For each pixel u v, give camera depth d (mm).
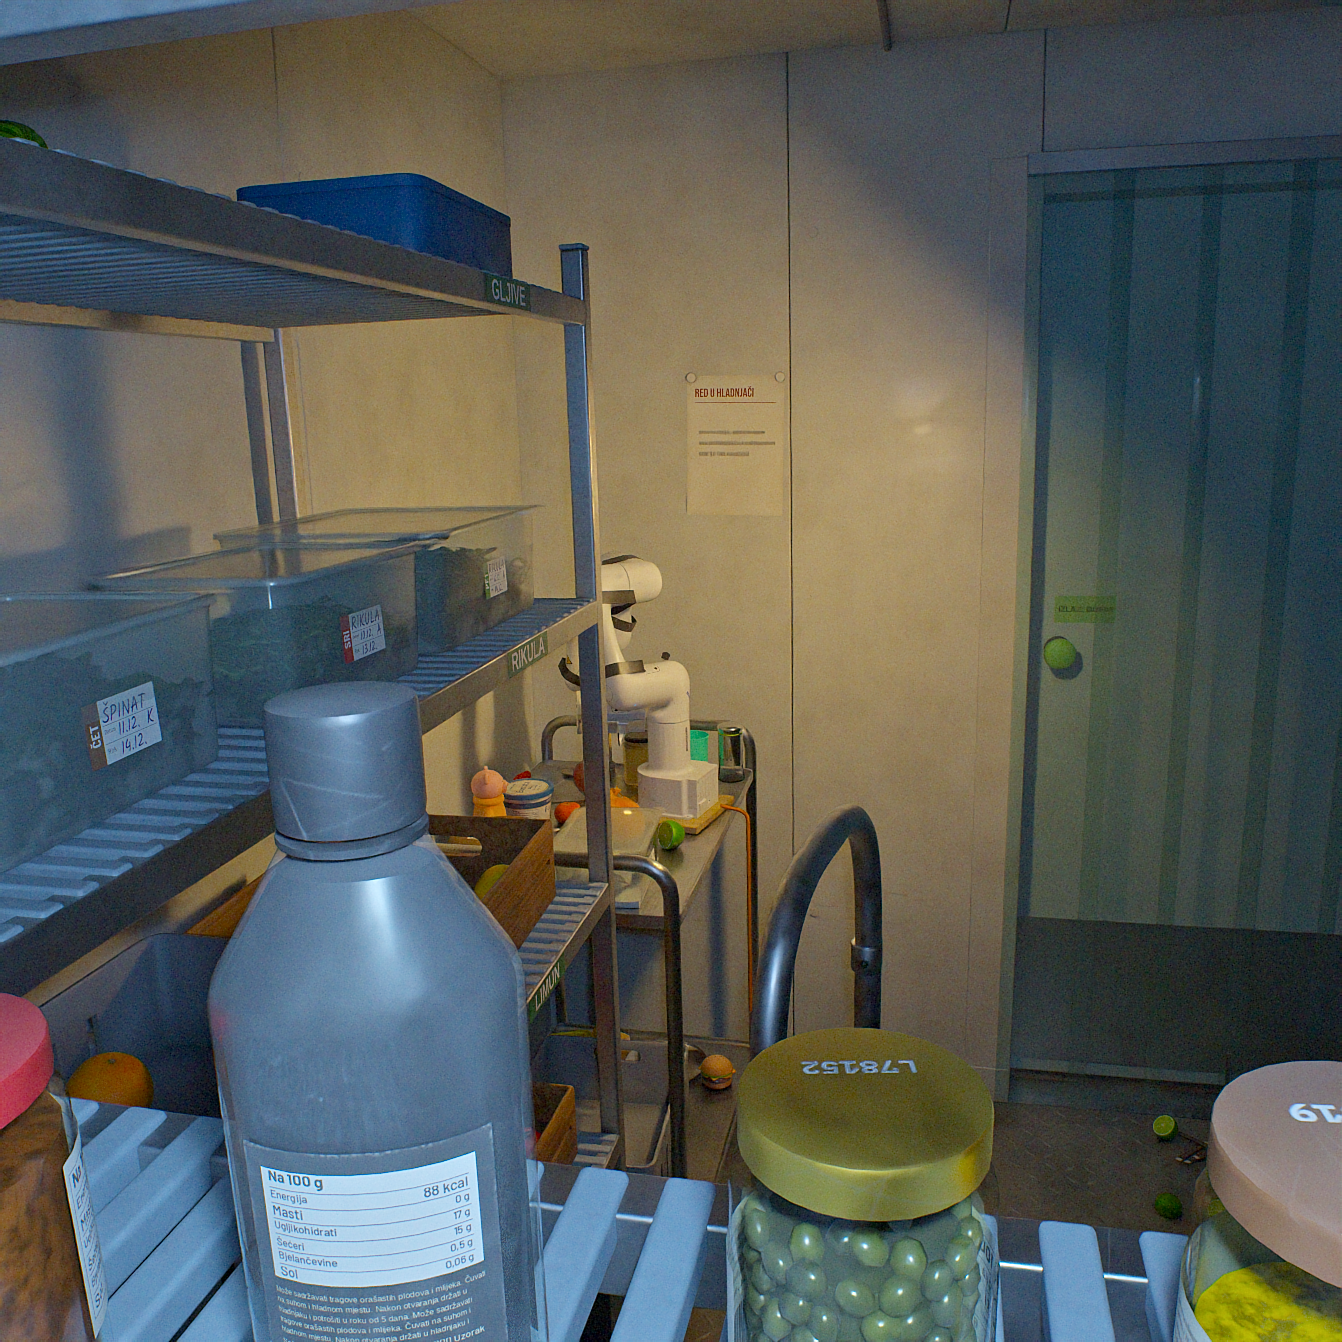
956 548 2433
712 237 2406
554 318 1333
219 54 1475
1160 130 2174
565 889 1589
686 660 2622
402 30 1979
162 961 1182
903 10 2061
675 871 1941
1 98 1127
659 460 2536
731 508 2522
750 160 2355
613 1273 358
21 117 1154
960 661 2483
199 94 1438
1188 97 2151
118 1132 394
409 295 1196
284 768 214
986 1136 214
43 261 852
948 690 2503
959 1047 2678
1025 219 2260
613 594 2120
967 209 2283
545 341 2535
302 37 1668
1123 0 2023
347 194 1112
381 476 1952
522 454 2603
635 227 2437
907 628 2493
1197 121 2156
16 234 746
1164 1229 2239
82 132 1240
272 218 761
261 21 311
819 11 2057
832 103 2296
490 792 2033
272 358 1557
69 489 1240
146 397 1359
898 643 2505
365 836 215
